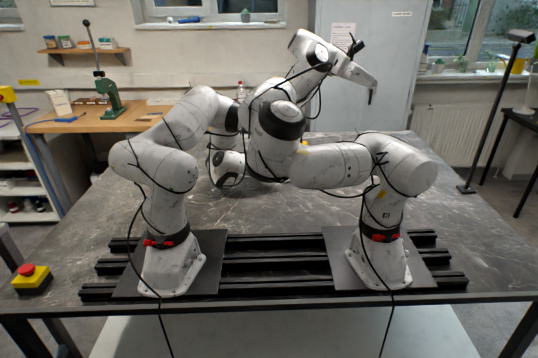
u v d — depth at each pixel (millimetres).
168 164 764
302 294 949
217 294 905
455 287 958
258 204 1359
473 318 1844
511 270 1032
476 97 2856
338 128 2344
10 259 1153
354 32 2006
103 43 2326
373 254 919
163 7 2455
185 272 940
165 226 883
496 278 1004
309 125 2380
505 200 2868
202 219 1272
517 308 1899
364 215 937
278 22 2438
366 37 2024
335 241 1086
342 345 1460
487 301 996
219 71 2548
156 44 2432
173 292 902
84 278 1013
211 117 937
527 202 2839
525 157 3036
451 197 1395
